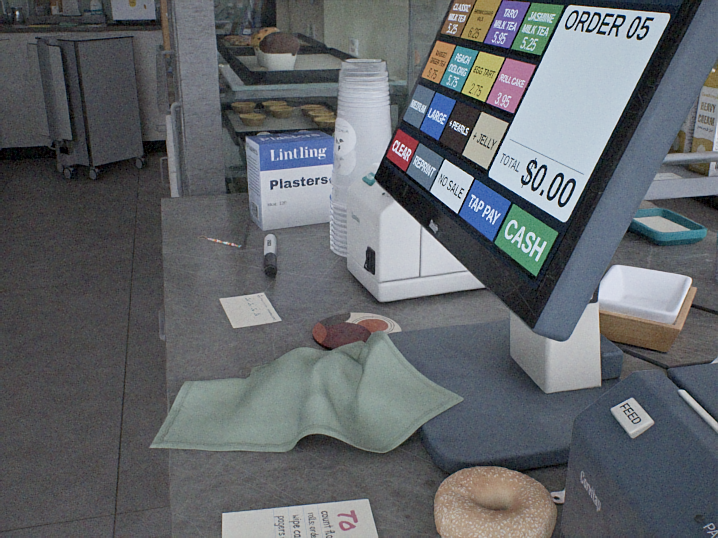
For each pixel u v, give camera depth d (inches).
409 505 22.30
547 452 23.50
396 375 26.95
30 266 140.65
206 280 38.44
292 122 80.52
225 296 36.56
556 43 21.37
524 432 24.27
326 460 24.35
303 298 36.34
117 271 138.35
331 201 41.27
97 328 116.37
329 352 27.92
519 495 21.29
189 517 21.81
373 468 23.96
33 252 147.62
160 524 75.26
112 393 98.52
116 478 82.06
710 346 31.74
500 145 22.50
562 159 19.33
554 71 21.01
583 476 17.93
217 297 36.45
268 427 25.64
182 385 27.73
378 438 25.22
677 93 17.03
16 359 107.10
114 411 94.51
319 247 43.02
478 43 26.02
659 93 16.98
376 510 22.10
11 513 76.77
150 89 219.47
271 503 22.38
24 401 96.68
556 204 18.96
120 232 158.89
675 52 16.80
